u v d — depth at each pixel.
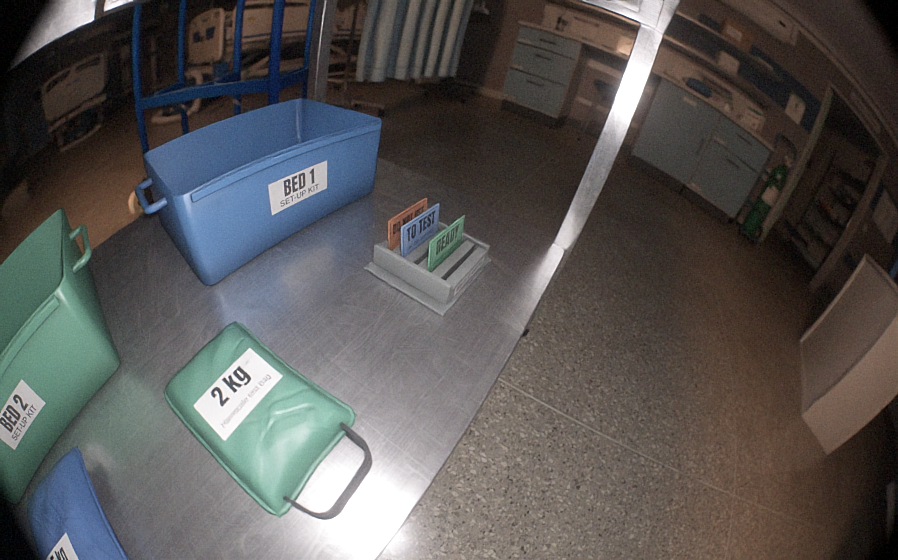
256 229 0.392
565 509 0.489
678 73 2.003
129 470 0.161
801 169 1.659
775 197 1.763
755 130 1.528
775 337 1.102
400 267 0.429
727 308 1.143
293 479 0.215
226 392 0.229
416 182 0.669
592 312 0.904
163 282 0.339
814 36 0.741
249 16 1.407
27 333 0.081
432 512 0.456
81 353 0.165
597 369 0.753
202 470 0.205
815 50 0.836
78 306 0.158
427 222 0.462
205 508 0.180
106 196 0.804
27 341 0.082
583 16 2.129
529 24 2.003
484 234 0.575
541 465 0.553
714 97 1.924
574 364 0.752
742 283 1.407
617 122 0.421
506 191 1.348
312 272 0.424
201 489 0.192
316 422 0.247
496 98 3.083
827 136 2.156
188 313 0.321
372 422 0.299
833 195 2.115
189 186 0.445
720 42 1.512
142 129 0.653
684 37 1.750
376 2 1.115
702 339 0.935
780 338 1.112
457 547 0.415
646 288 1.069
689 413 0.693
